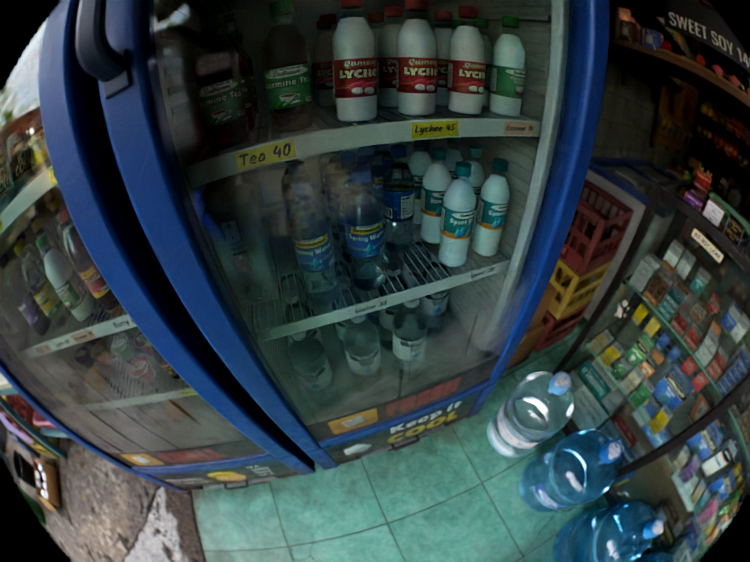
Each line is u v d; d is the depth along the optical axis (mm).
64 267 289
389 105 443
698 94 1253
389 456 1039
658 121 1299
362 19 276
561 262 1091
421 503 879
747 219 1182
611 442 560
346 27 275
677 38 623
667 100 1210
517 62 360
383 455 1042
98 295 335
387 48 374
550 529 705
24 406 518
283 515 823
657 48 332
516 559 637
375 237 491
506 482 907
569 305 1150
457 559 682
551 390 758
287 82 292
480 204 578
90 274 310
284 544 725
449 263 609
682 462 414
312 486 932
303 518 822
